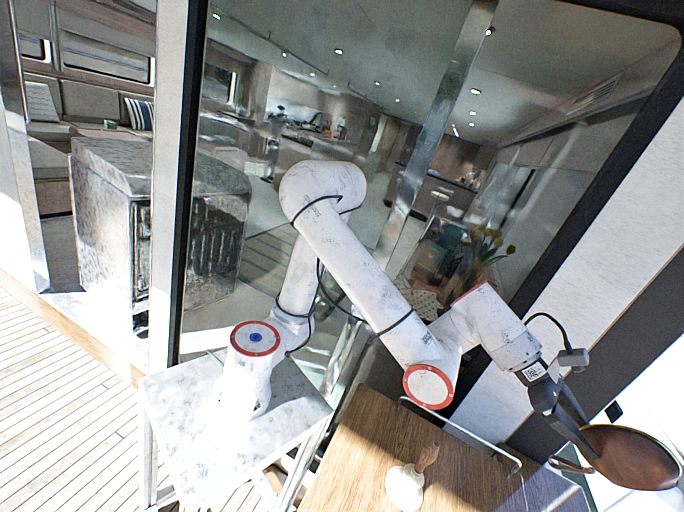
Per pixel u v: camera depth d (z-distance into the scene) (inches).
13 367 53.45
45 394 51.28
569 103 58.38
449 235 83.02
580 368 17.21
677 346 136.59
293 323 29.50
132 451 48.04
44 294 69.35
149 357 57.92
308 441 34.33
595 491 109.35
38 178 88.35
